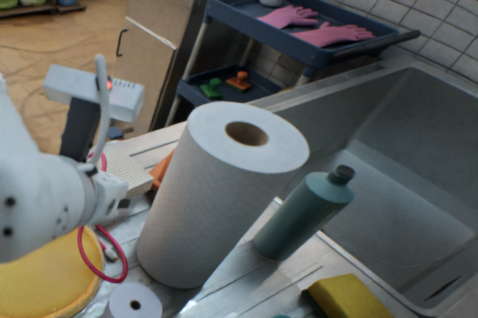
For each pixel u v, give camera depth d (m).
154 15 1.486
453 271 0.690
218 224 0.381
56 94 0.311
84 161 0.321
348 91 0.928
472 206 0.992
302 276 0.523
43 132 2.129
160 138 0.727
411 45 1.066
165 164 0.560
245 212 0.363
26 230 0.195
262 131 0.360
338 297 0.457
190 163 0.358
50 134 2.119
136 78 1.710
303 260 0.546
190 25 1.370
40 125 2.174
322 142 1.107
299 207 0.461
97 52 2.868
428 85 0.993
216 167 0.333
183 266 0.455
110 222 0.574
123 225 0.575
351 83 0.924
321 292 0.471
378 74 0.964
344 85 0.917
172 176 0.396
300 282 0.520
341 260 0.550
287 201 0.483
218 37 1.494
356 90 0.947
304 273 0.527
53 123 2.194
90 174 0.300
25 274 0.465
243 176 0.325
